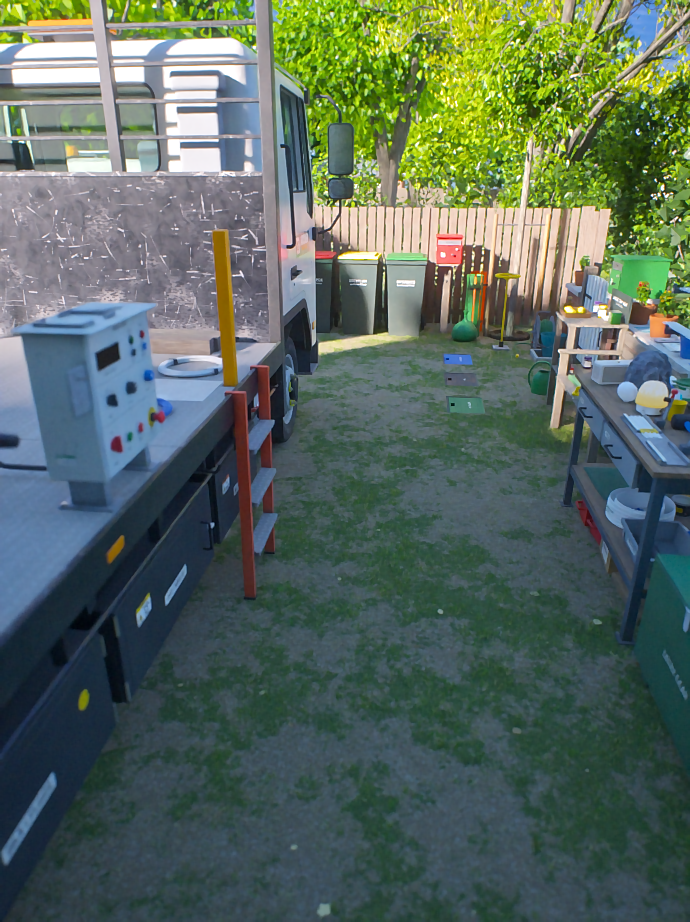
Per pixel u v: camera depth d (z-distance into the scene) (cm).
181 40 316.3
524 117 715.2
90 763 168.9
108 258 336.3
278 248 323.2
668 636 220.1
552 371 542.6
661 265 513.5
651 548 248.6
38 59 320.5
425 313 857.8
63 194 326.0
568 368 493.0
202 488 251.1
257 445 270.6
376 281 785.7
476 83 682.6
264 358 307.5
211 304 339.4
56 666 158.1
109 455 160.5
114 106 306.8
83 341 146.4
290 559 326.0
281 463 438.2
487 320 795.7
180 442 210.7
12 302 352.6
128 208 324.9
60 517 163.2
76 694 159.6
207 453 227.9
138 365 174.5
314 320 506.7
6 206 332.0
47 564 143.0
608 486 342.1
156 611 208.1
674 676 213.6
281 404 355.9
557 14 681.7
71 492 167.2
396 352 717.7
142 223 327.0
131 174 317.4
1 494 175.3
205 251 328.7
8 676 119.3
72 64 302.4
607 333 524.8
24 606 128.8
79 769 162.9
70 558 145.3
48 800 149.1
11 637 119.6
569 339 484.2
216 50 310.4
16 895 138.6
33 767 142.3
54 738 150.4
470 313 788.3
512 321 790.6
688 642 204.3
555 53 635.8
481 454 452.1
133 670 192.6
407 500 383.9
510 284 828.2
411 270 768.9
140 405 177.1
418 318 794.5
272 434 427.8
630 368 311.5
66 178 322.7
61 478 161.7
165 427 223.7
